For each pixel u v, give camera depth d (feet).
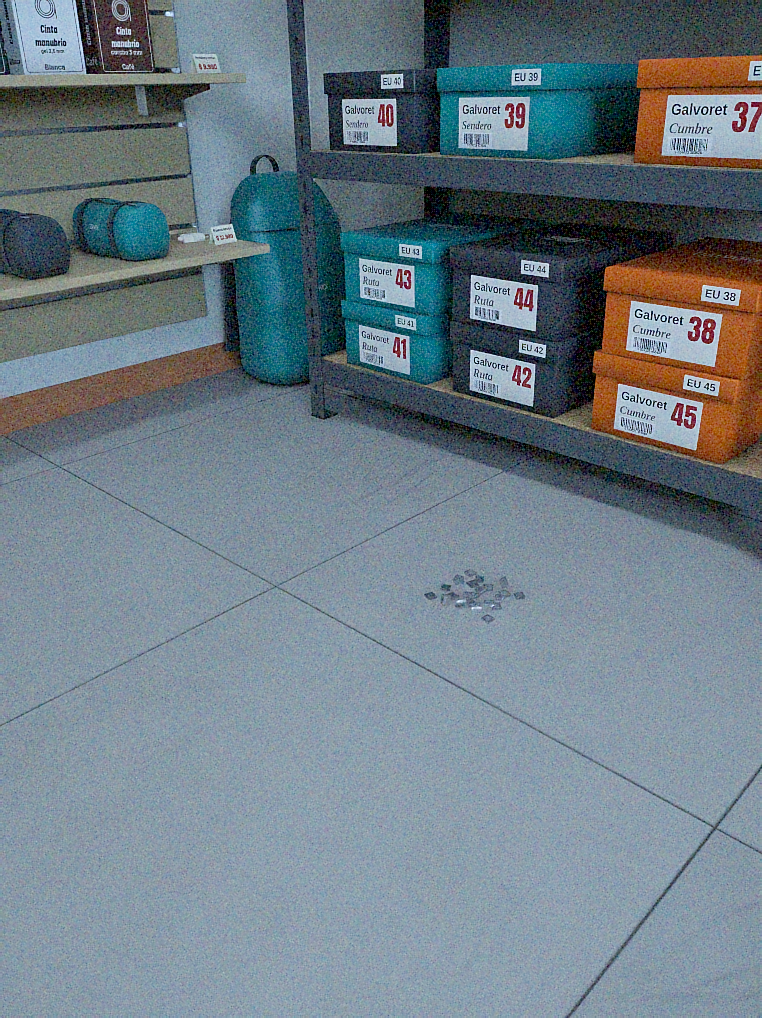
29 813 2.566
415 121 4.377
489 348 4.520
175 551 4.022
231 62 5.910
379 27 5.808
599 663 3.174
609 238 4.608
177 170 5.794
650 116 3.541
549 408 4.393
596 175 3.705
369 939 2.160
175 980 2.070
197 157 5.939
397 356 5.024
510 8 5.094
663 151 3.552
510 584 3.691
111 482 4.756
